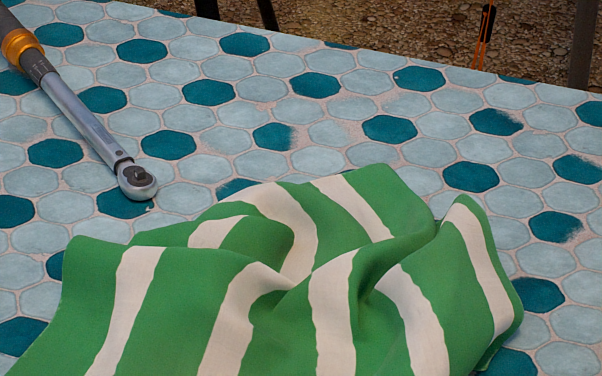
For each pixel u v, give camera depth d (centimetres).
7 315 112.8
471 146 130.1
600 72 290.8
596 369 109.5
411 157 128.8
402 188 123.6
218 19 197.0
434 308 105.9
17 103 133.9
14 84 136.2
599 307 114.6
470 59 293.5
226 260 110.6
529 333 112.3
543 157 129.1
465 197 114.9
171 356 108.1
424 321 105.5
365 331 111.1
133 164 124.9
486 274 110.5
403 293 108.7
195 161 127.8
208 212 121.7
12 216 121.8
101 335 110.1
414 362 104.1
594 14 242.8
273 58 140.2
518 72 290.3
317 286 111.2
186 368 107.9
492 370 109.2
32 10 145.9
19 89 135.6
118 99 134.7
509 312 110.0
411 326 106.5
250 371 108.3
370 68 139.2
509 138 131.1
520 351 110.8
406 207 121.6
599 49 297.1
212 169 127.0
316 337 110.9
